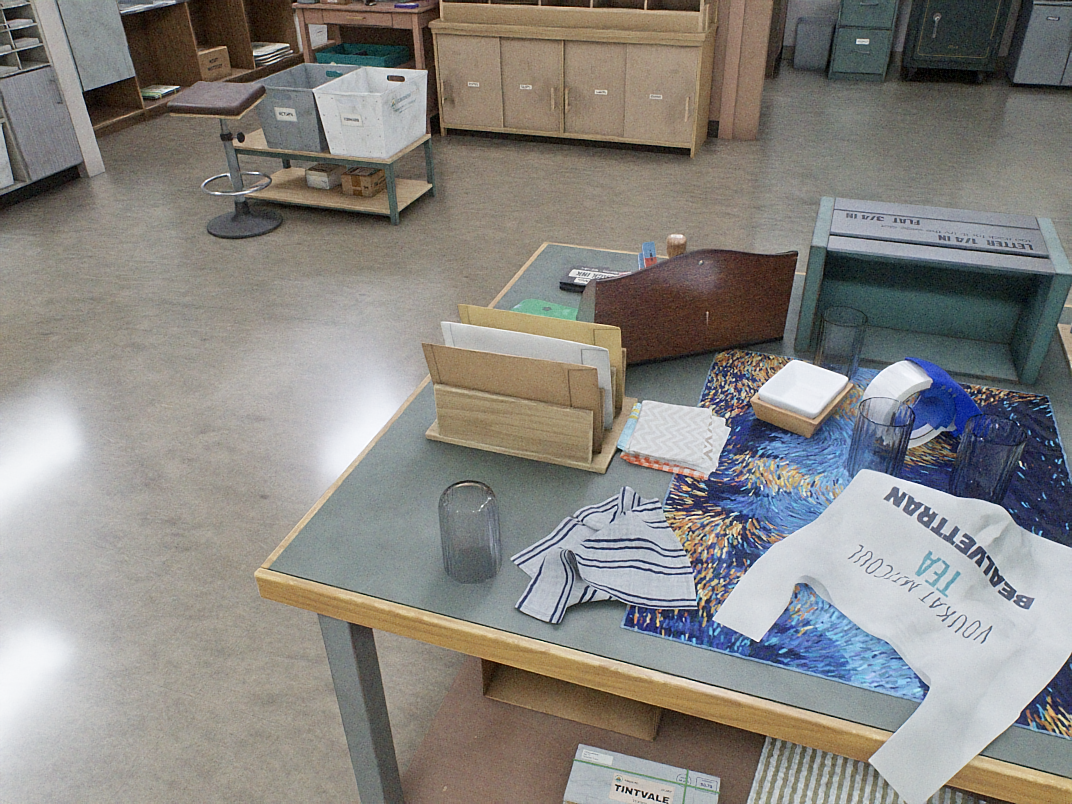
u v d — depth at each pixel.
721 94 4.950
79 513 2.271
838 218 1.338
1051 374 1.280
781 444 1.139
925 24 5.925
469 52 4.867
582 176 4.527
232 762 1.644
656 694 0.834
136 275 3.546
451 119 5.119
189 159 4.876
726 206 4.122
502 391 1.084
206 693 1.779
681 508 1.032
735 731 1.411
